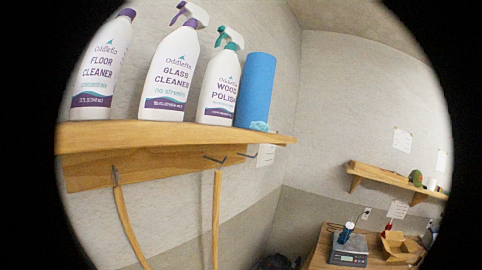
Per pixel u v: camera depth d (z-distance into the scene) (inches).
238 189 27.49
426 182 20.77
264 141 12.08
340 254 24.18
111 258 6.10
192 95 14.57
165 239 14.10
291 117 45.24
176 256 15.73
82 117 2.92
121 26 2.56
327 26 33.04
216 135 7.33
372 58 29.46
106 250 5.87
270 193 43.48
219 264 26.97
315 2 21.79
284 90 36.26
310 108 45.27
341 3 17.07
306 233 48.00
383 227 31.63
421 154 22.85
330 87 40.81
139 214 10.88
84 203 4.75
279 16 24.94
